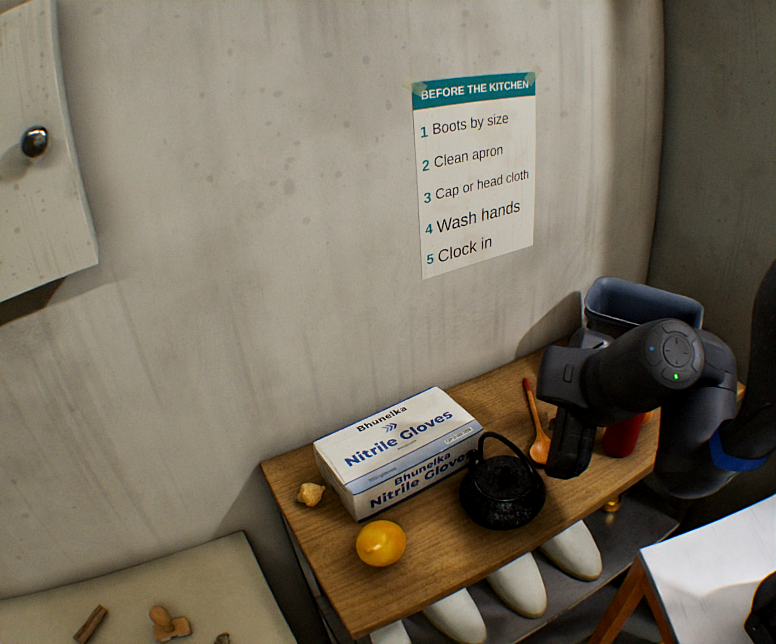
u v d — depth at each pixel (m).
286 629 0.738
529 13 0.689
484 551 0.683
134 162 0.559
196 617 0.751
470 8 0.648
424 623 0.987
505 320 0.958
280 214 0.679
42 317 0.582
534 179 0.839
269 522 0.928
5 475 0.638
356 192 0.713
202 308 0.688
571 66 0.767
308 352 0.798
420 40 0.644
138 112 0.534
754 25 0.620
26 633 0.667
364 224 0.742
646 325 0.509
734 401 0.513
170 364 0.701
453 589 0.648
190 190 0.609
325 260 0.740
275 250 0.699
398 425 0.803
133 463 0.741
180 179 0.597
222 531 0.887
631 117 0.877
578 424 0.662
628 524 1.125
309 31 0.578
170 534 0.837
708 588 0.643
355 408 0.891
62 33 0.439
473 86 0.711
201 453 0.792
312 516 0.753
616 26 0.765
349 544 0.710
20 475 0.652
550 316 1.012
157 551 0.841
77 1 0.427
